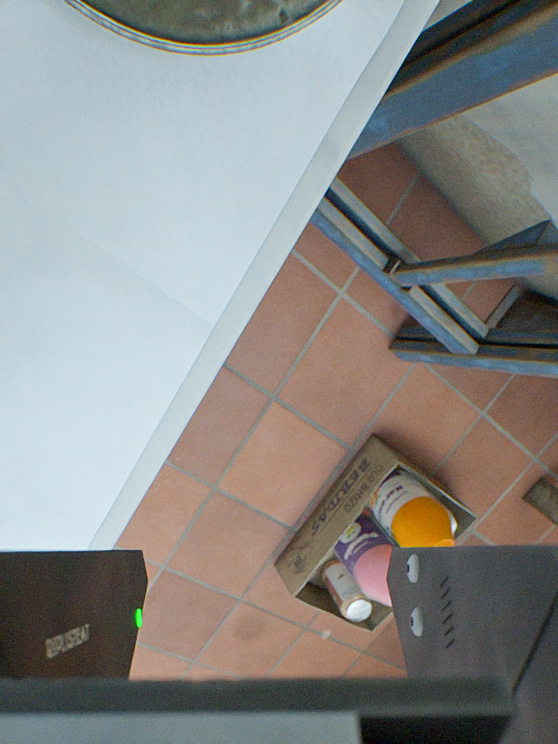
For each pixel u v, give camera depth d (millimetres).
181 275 271
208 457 1139
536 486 1375
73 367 283
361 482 1164
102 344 280
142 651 1387
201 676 1484
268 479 1200
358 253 787
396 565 151
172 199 254
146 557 1237
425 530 1037
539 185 716
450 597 107
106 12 199
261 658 1499
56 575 93
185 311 281
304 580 1220
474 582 94
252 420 1117
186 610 1347
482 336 894
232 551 1282
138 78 228
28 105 224
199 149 246
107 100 230
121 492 328
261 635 1452
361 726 53
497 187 803
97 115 231
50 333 272
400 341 1064
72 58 220
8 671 76
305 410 1132
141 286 270
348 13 229
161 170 247
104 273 263
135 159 242
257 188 259
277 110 245
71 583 100
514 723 80
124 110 233
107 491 324
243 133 246
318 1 209
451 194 944
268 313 1010
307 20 207
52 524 328
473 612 95
